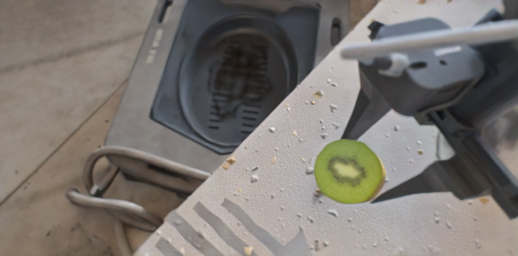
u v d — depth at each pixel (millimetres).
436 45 167
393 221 404
